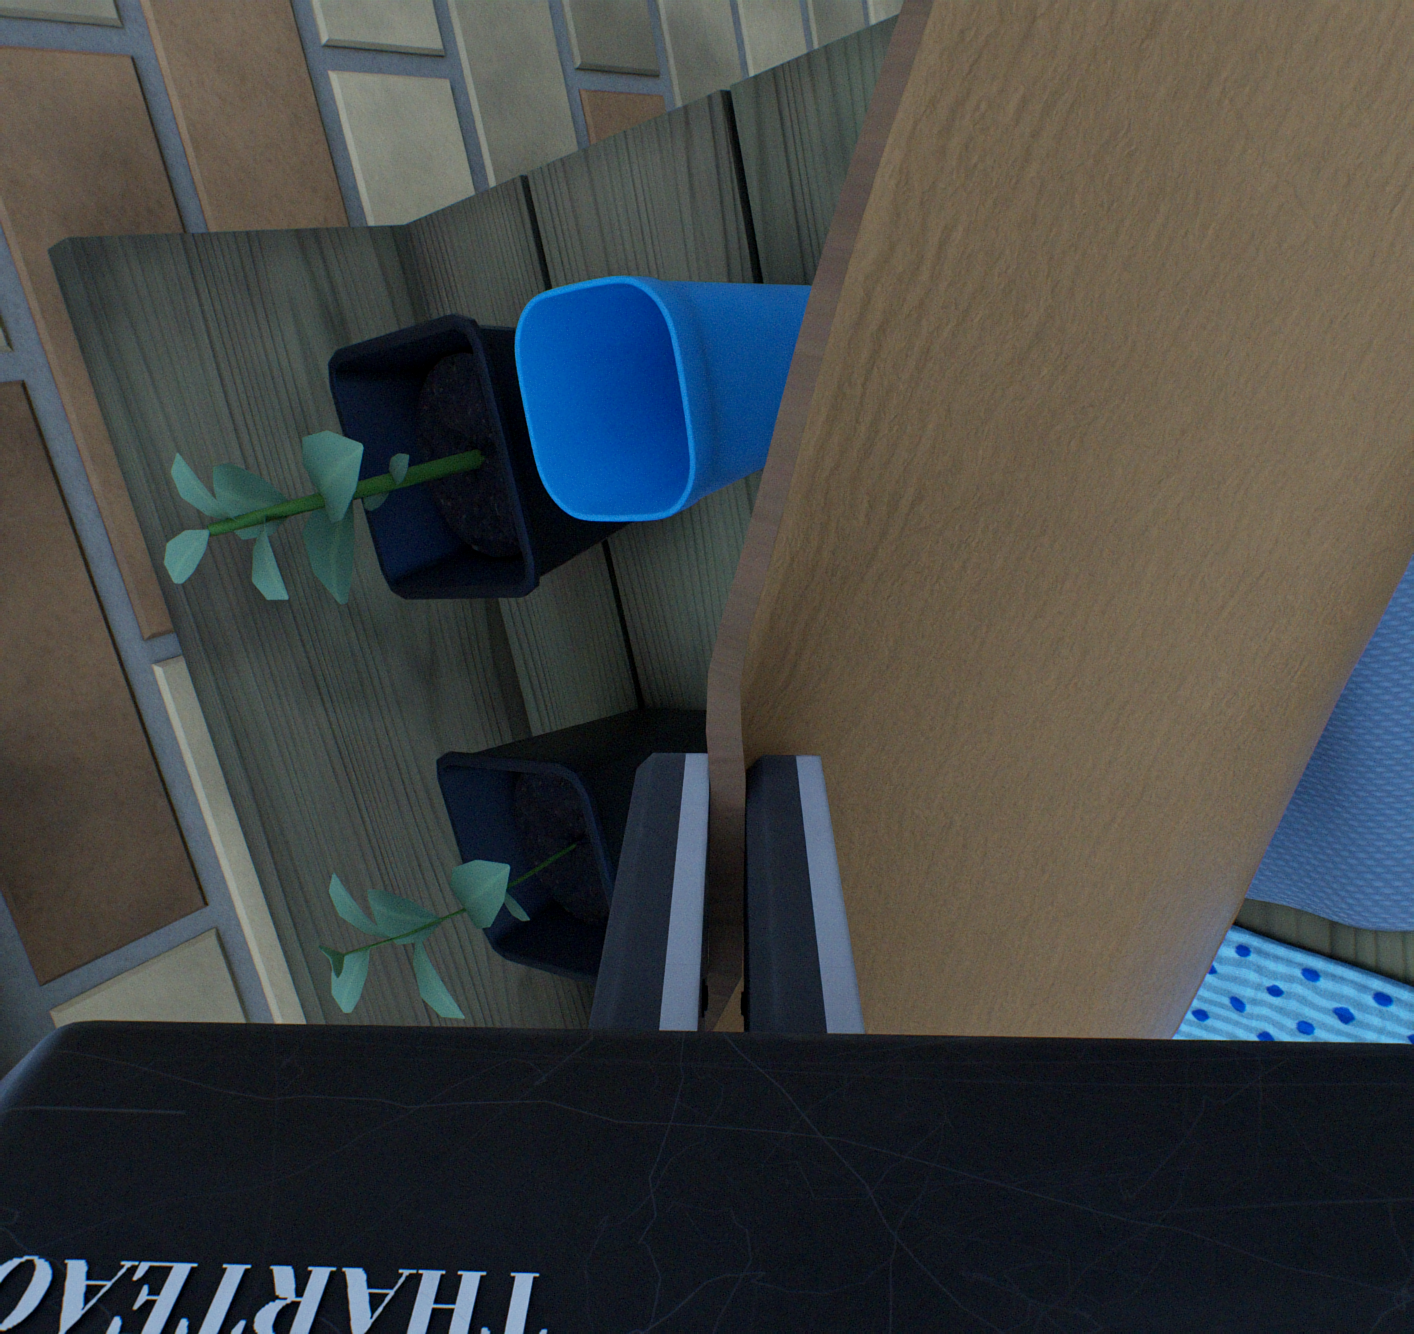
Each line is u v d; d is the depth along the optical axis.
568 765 0.375
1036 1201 0.061
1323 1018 0.325
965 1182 0.062
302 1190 0.061
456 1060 0.070
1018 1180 0.063
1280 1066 0.070
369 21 0.490
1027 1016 0.221
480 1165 0.063
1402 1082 0.069
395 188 0.504
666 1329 0.055
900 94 0.107
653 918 0.101
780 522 0.117
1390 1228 0.060
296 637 0.451
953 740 0.170
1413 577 0.267
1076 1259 0.058
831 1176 0.063
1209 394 0.162
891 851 0.172
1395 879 0.292
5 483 0.393
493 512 0.387
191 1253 0.058
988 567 0.153
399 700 0.488
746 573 0.120
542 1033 0.072
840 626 0.137
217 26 0.441
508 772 0.447
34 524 0.400
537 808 0.435
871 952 0.178
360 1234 0.059
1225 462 0.172
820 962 0.095
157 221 0.427
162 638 0.438
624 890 0.107
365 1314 0.055
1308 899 0.310
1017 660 0.169
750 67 0.685
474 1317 0.055
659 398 0.353
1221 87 0.134
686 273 0.391
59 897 0.411
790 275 0.364
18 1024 0.405
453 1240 0.059
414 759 0.495
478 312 0.469
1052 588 0.165
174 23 0.429
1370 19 0.142
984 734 0.174
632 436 0.346
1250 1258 0.059
